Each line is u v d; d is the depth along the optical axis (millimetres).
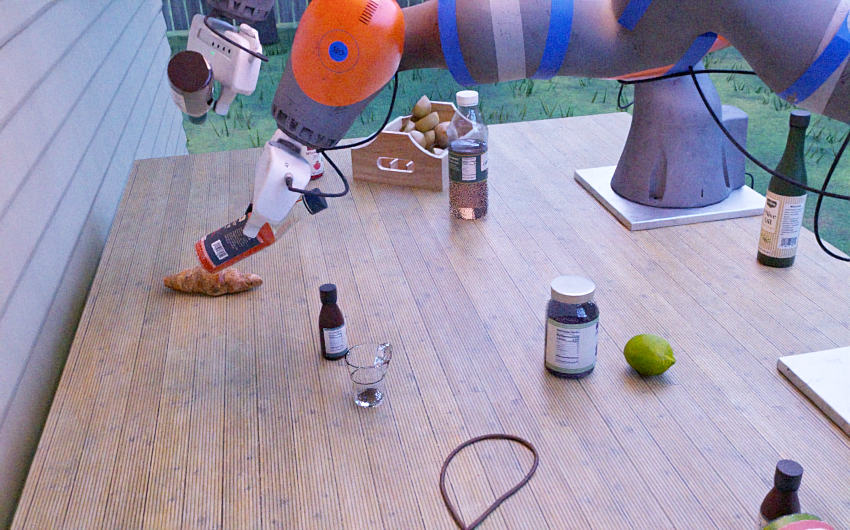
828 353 1141
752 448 995
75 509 940
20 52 1603
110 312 1351
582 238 1545
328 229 1622
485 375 1153
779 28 886
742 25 898
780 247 1392
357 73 980
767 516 816
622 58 1008
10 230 1410
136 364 1208
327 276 1440
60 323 1627
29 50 1663
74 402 1128
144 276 1464
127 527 912
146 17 3465
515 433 1036
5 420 1279
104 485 975
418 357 1199
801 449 991
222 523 912
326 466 992
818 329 1231
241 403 1113
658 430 1032
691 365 1158
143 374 1184
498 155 1980
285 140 1092
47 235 1632
